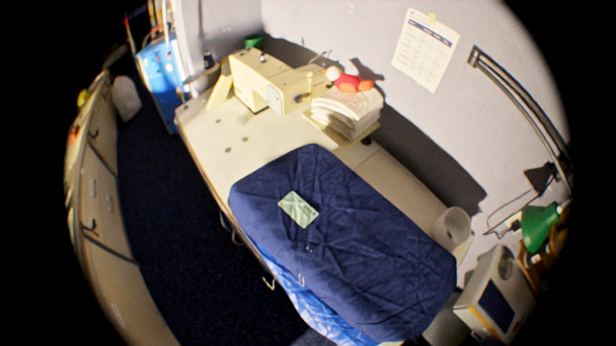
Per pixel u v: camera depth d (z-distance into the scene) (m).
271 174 0.451
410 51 0.477
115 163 1.395
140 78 2.548
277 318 1.084
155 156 1.628
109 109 1.524
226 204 0.627
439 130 0.568
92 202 0.725
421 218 0.645
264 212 0.409
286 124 0.816
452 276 0.350
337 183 0.451
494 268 0.475
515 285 0.422
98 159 1.007
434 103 0.528
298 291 0.474
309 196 0.433
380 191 0.688
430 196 0.692
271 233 0.392
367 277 0.355
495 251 0.518
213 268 1.206
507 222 0.464
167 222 1.320
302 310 0.460
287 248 0.378
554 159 0.170
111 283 0.542
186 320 0.954
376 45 0.550
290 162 0.475
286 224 0.400
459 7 0.265
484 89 0.366
